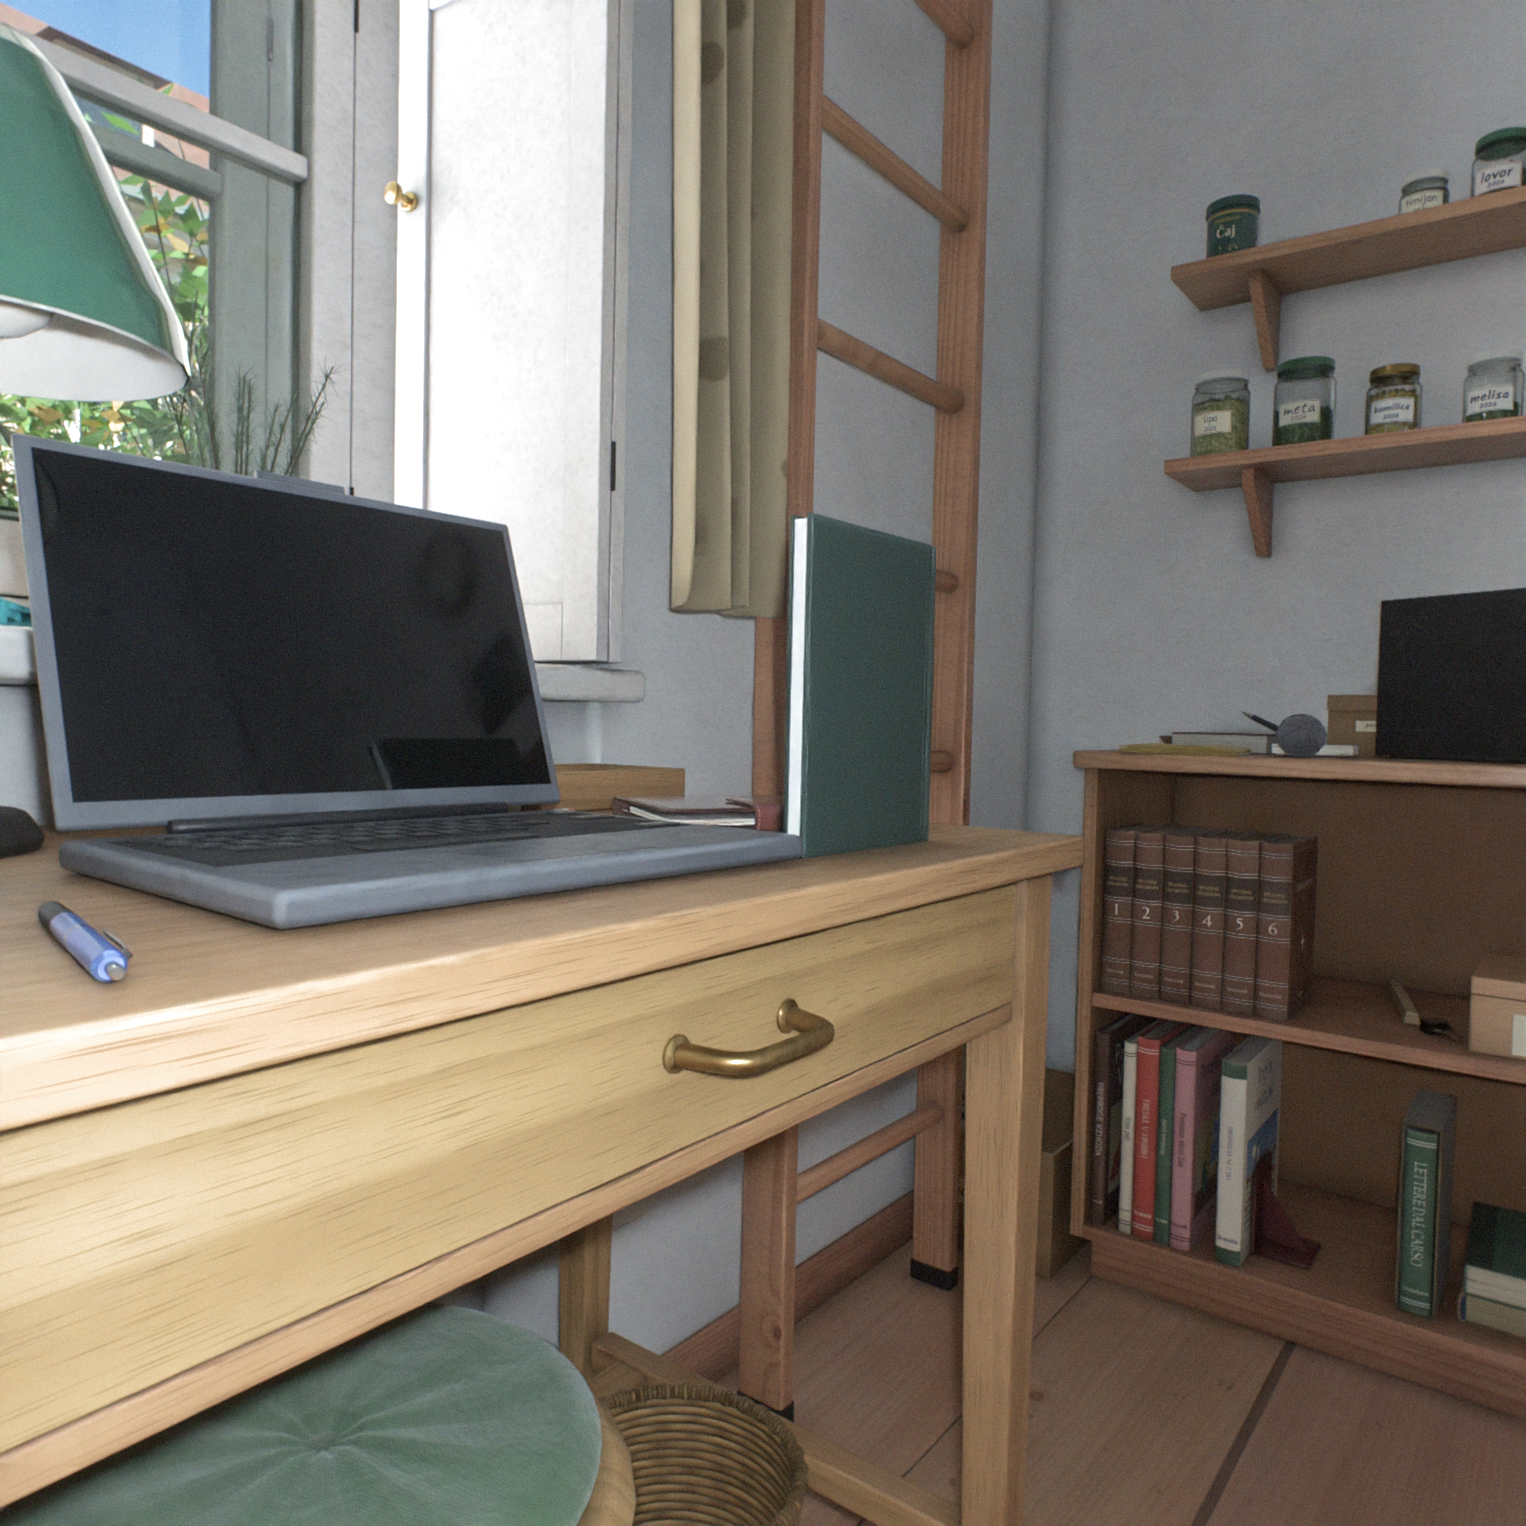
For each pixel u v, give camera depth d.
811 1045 0.539
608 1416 0.626
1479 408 1.552
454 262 1.205
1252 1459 1.256
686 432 1.092
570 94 1.122
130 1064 0.299
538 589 1.154
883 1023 0.674
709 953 0.495
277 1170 0.364
